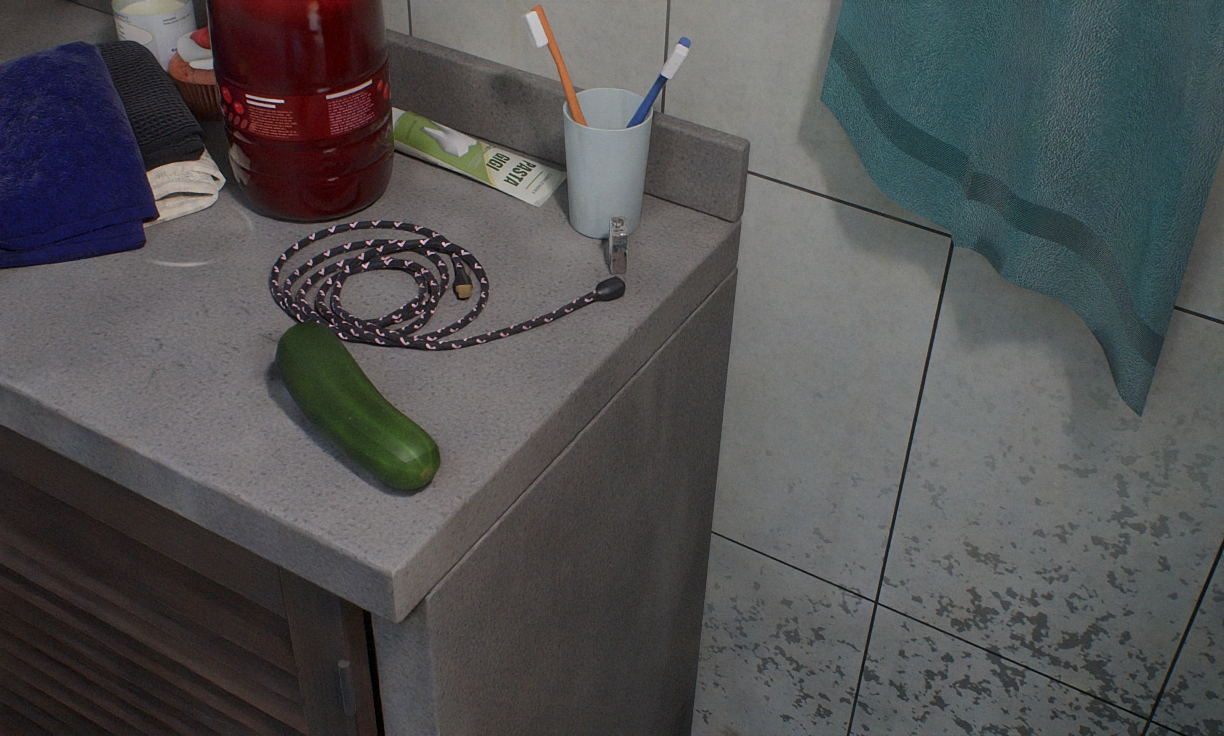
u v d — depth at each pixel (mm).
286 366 885
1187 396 1007
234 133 1050
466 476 873
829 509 1250
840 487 1229
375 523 838
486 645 961
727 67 1061
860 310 1117
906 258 1068
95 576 1041
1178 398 1012
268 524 849
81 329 977
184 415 909
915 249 1060
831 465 1221
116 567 1010
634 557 1171
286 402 923
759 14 1022
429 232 1079
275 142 1034
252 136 1038
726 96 1075
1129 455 1059
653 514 1176
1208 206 925
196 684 1047
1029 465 1112
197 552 932
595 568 1098
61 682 1171
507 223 1104
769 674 1415
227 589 969
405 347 974
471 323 998
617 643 1207
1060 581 1158
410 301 997
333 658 913
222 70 1022
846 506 1238
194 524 914
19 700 1261
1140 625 1139
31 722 1278
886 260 1079
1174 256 885
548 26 1029
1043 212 920
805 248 1112
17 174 1043
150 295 1011
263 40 985
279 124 1024
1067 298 963
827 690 1382
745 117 1076
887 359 1129
